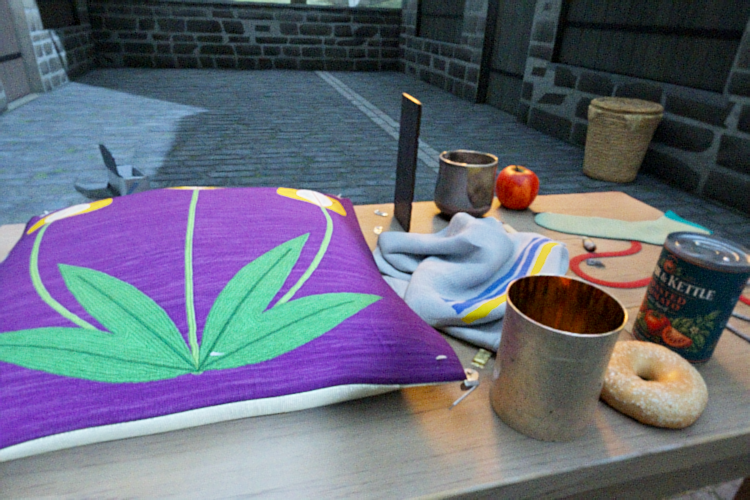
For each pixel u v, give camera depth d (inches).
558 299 14.99
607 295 13.93
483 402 14.98
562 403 13.07
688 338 16.35
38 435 11.54
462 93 243.70
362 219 27.58
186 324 12.88
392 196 112.33
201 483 12.06
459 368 14.47
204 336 12.89
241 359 12.97
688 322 16.14
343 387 13.51
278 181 118.73
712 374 16.62
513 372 13.55
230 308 13.34
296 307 13.76
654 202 115.98
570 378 12.70
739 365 17.12
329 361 13.43
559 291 14.89
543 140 169.34
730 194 112.50
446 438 13.65
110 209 18.04
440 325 17.76
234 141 150.87
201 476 12.24
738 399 15.56
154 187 111.29
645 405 14.13
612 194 33.32
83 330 12.45
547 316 15.31
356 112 200.72
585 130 158.29
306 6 306.89
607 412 14.81
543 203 31.16
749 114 106.83
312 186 116.21
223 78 274.98
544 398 13.14
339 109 205.50
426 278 18.69
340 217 20.76
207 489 11.92
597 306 14.26
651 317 17.07
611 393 14.76
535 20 180.19
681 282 15.91
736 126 110.00
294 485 12.12
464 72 239.70
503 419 14.28
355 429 13.81
